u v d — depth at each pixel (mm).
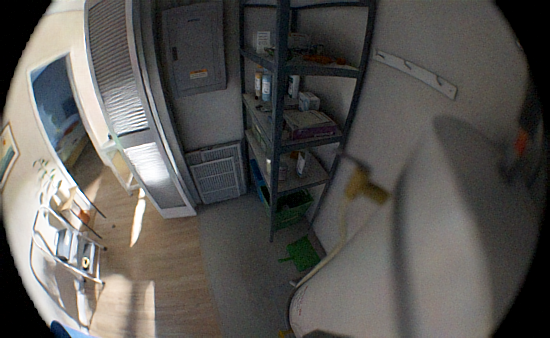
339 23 629
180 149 1241
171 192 1386
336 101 872
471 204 56
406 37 364
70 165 1603
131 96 710
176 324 807
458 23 145
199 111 1196
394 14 351
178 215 1508
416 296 75
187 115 1177
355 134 800
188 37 740
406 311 76
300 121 772
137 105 820
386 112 585
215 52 873
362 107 707
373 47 523
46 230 440
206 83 988
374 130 675
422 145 152
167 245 1312
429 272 74
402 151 554
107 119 716
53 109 1696
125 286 908
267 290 1125
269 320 943
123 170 1960
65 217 808
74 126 1791
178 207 1429
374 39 499
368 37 494
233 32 894
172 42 721
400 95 496
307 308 385
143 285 978
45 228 432
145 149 964
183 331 776
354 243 279
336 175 1037
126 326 617
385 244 155
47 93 1252
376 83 586
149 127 873
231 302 1031
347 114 819
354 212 923
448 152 95
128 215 1463
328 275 335
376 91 601
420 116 440
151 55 703
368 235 222
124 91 676
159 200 1316
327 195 1186
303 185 1010
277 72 513
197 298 1014
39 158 479
